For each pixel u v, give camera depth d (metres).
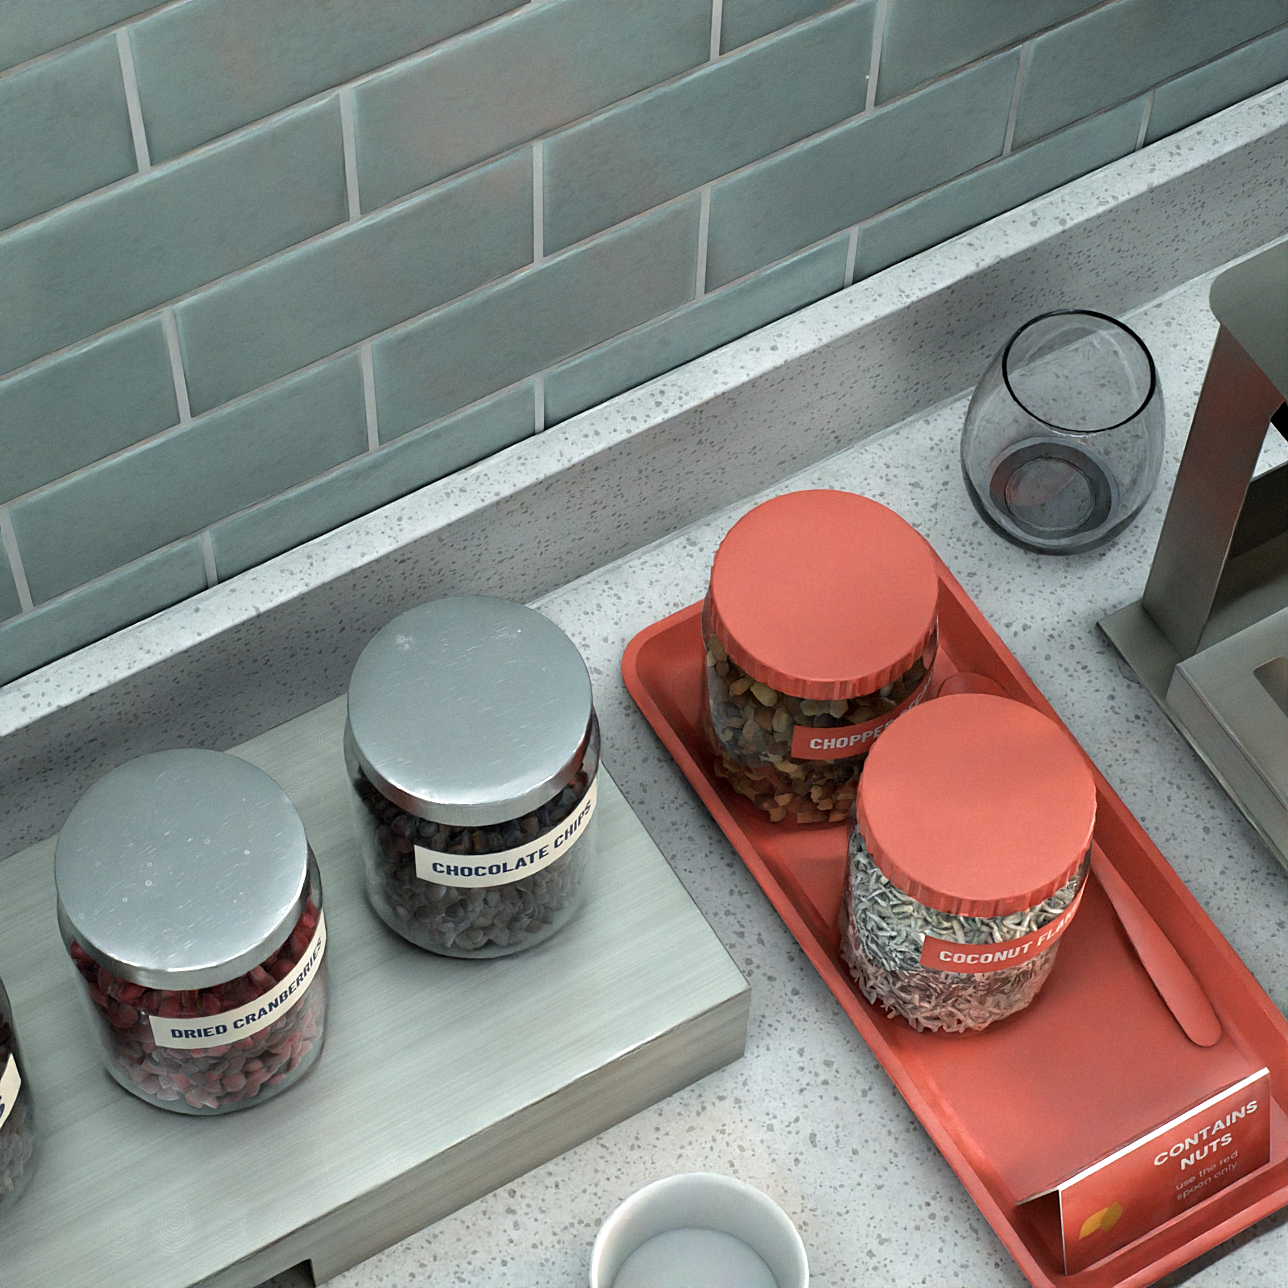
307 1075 1.342
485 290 1.358
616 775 1.492
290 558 1.428
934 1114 1.392
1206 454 1.391
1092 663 1.526
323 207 1.256
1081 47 1.453
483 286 1.355
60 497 1.312
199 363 1.291
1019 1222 1.383
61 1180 1.317
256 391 1.328
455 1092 1.339
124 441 1.305
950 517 1.565
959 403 1.597
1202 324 1.623
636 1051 1.353
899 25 1.365
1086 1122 1.409
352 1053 1.347
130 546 1.365
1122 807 1.467
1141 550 1.557
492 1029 1.353
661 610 1.536
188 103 1.168
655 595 1.540
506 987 1.363
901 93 1.406
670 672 1.514
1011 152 1.494
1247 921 1.462
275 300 1.285
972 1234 1.387
